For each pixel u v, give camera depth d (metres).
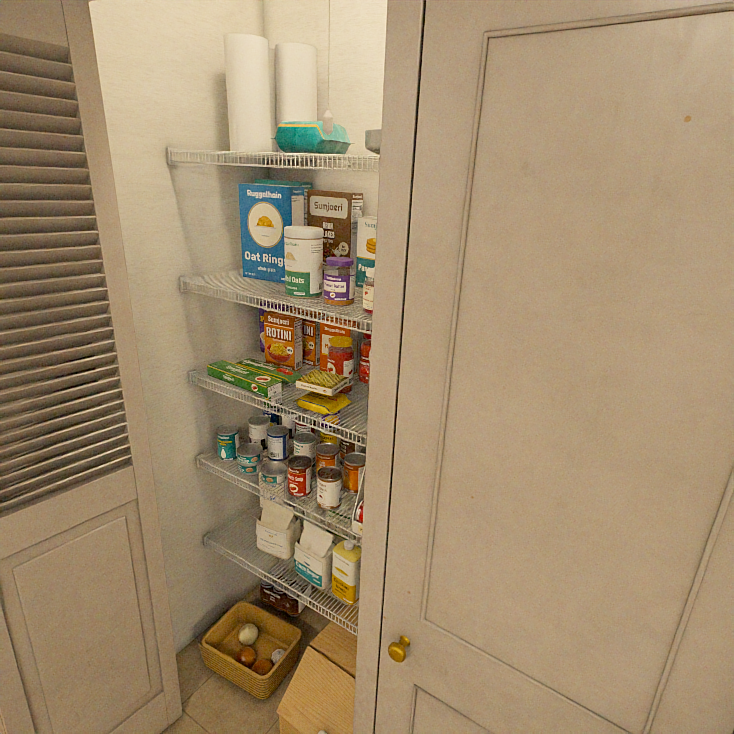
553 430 0.651
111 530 1.327
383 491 0.843
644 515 0.618
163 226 1.467
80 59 1.001
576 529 0.672
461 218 0.639
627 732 0.715
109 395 1.228
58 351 1.110
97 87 1.035
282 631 1.939
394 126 0.653
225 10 1.476
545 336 0.622
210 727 1.695
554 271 0.595
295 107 1.433
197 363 1.687
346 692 1.560
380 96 1.451
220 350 1.758
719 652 0.616
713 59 0.469
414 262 0.693
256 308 1.856
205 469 1.771
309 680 1.616
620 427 0.604
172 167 1.449
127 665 1.485
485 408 0.696
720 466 0.558
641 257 0.543
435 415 0.744
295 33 1.545
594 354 0.597
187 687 1.818
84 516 1.255
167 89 1.385
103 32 1.223
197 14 1.408
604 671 0.710
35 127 0.987
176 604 1.874
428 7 0.591
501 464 0.707
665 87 0.493
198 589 1.953
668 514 0.603
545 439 0.660
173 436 1.676
